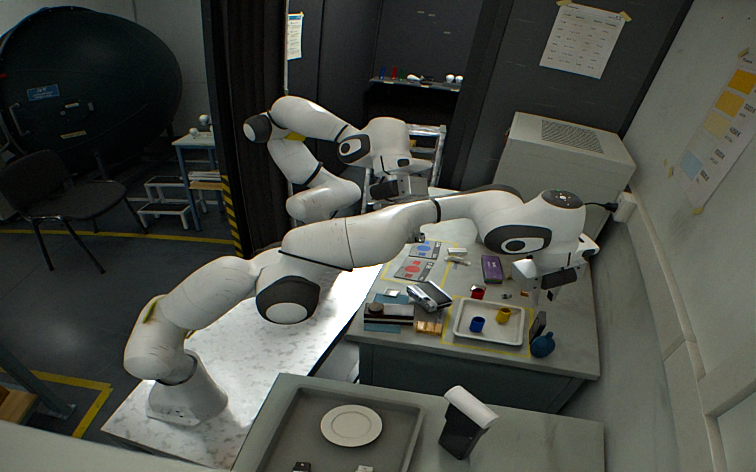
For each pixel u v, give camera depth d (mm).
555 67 1156
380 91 2862
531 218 680
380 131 841
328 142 2625
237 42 1115
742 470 563
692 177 848
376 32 2312
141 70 1820
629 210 1132
